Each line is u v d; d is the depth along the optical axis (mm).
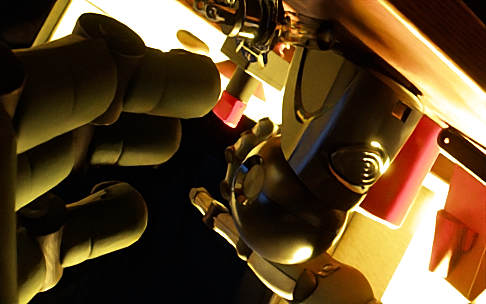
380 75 321
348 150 318
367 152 324
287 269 377
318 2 272
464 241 541
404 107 343
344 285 391
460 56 225
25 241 78
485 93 240
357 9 229
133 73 83
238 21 250
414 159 464
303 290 375
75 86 67
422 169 474
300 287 375
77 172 90
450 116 376
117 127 96
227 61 650
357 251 961
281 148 331
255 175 328
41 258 80
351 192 331
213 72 103
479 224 542
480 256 528
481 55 233
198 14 553
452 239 541
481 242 532
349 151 318
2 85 50
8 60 54
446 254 545
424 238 906
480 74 235
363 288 398
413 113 343
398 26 212
